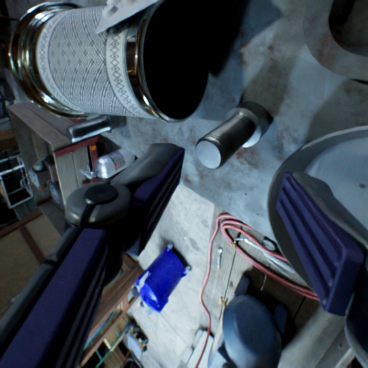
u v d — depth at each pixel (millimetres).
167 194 59
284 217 65
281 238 142
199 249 1759
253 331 679
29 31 150
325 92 127
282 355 900
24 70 153
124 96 119
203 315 2011
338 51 96
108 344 3150
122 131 282
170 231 1958
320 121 133
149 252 2346
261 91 151
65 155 1517
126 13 104
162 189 51
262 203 177
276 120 150
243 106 145
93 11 132
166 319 2565
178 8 140
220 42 160
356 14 105
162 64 195
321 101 130
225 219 884
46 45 138
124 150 1724
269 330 688
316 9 96
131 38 105
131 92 114
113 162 1609
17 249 2656
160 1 109
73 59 126
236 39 152
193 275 1925
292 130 145
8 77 3939
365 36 104
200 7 162
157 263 1838
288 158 121
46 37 140
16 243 2723
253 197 181
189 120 202
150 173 52
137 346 3067
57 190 2150
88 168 1582
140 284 1675
